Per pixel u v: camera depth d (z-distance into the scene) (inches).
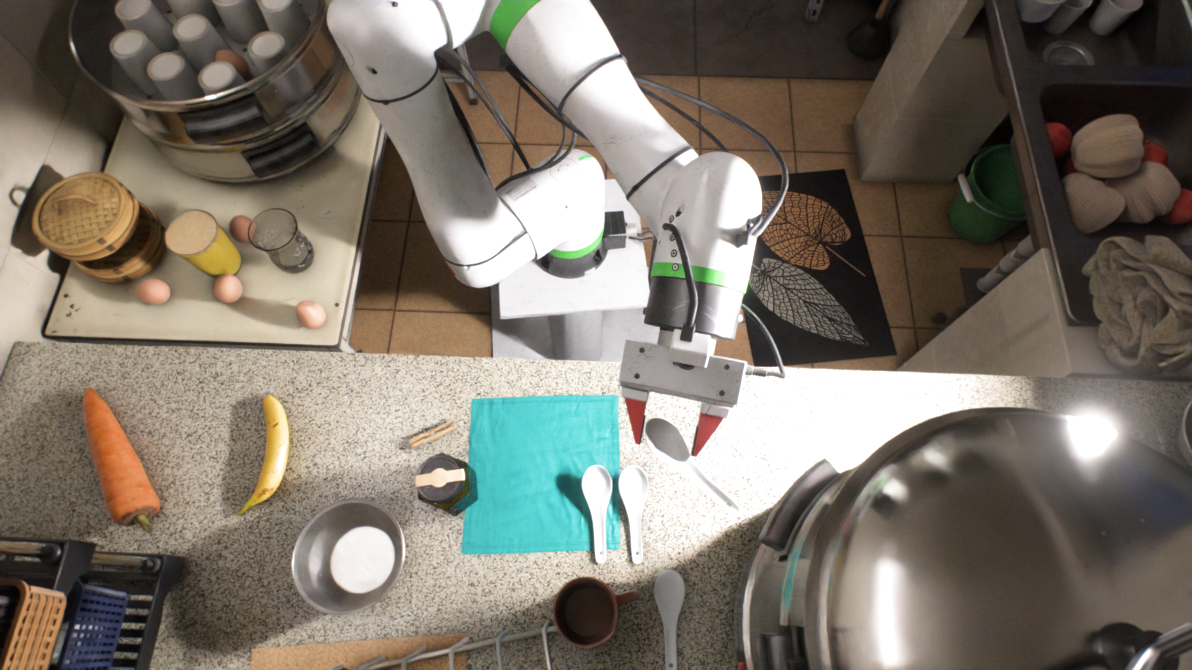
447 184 39.90
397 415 42.56
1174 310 41.38
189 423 42.49
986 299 55.71
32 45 45.35
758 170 86.12
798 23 95.10
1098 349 45.86
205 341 46.32
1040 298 48.73
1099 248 45.85
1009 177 80.26
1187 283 42.43
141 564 36.19
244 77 48.03
